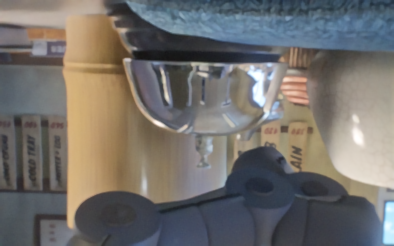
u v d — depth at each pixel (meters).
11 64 2.137
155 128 0.289
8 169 2.188
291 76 0.433
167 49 0.204
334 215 0.122
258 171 0.131
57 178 2.190
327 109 0.286
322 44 0.100
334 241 0.121
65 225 2.228
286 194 0.124
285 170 0.157
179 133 0.223
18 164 2.212
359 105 0.266
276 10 0.085
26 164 2.183
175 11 0.088
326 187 0.147
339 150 0.293
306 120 2.162
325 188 0.146
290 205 0.122
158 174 0.292
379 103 0.258
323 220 0.121
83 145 0.302
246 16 0.086
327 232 0.121
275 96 0.225
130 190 0.293
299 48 0.425
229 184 0.125
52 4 0.227
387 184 0.278
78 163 0.307
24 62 2.135
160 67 0.205
